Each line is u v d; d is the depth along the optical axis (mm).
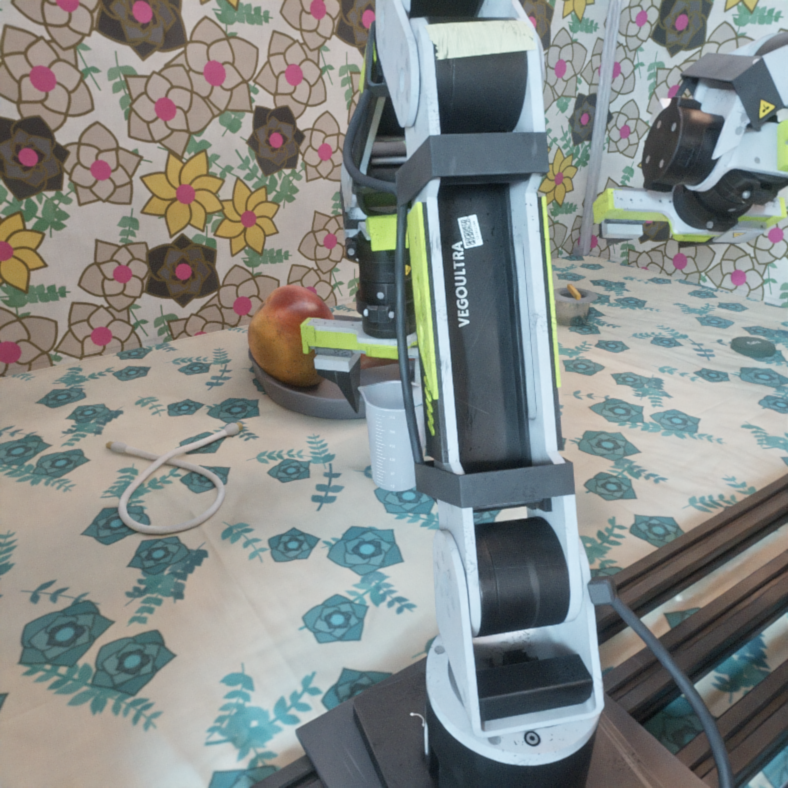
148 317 1068
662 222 1396
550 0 1269
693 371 972
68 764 430
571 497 320
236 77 1004
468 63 307
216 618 544
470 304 359
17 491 712
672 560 565
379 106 432
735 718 422
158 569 598
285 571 594
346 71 1097
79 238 967
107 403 899
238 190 1071
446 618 345
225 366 1007
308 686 483
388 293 601
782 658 501
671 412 858
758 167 522
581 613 327
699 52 1238
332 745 401
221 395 917
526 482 315
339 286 1248
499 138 310
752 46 532
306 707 467
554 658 332
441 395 326
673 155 514
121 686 484
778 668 456
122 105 933
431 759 364
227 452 780
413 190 334
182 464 745
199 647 516
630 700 435
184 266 1069
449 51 305
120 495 703
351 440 802
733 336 1096
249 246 1118
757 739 409
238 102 1019
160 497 699
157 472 742
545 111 1366
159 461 740
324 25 1048
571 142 1440
